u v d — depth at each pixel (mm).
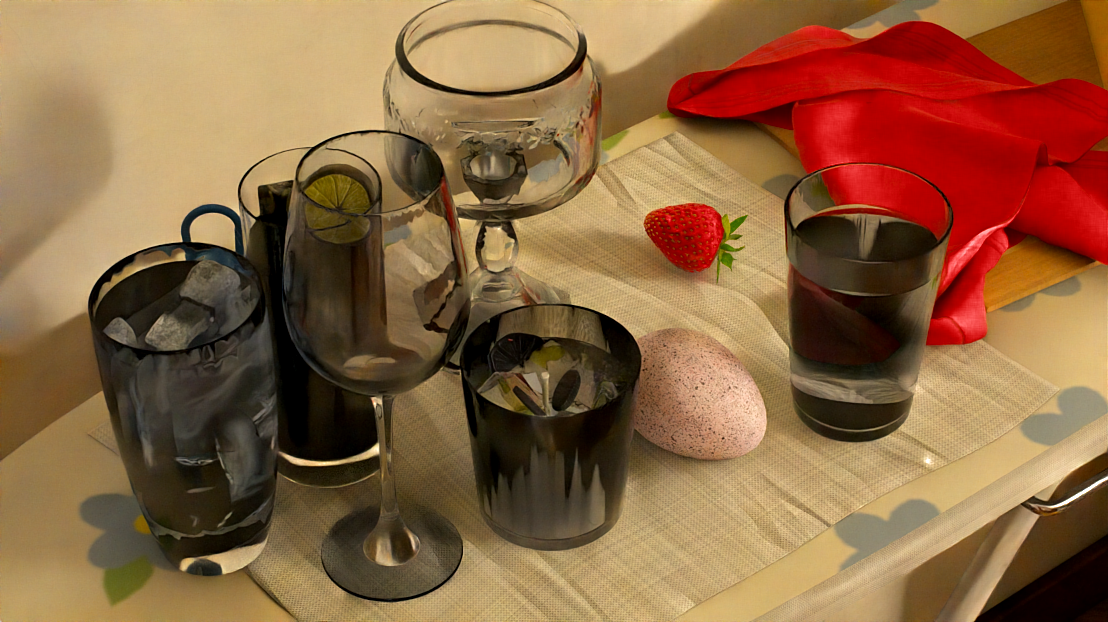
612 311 1367
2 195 1371
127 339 1124
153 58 1391
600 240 1415
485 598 1200
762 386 1319
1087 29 1576
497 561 1219
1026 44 1563
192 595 1203
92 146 1394
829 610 1211
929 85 1500
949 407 1305
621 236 1418
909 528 1237
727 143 1489
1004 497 1264
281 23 1437
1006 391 1315
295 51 1454
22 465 1273
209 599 1201
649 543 1229
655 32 1643
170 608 1196
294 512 1246
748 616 1191
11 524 1240
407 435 1290
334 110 1496
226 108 1442
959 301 1337
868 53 1558
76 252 1424
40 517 1244
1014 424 1295
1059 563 2371
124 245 1444
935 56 1548
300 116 1481
